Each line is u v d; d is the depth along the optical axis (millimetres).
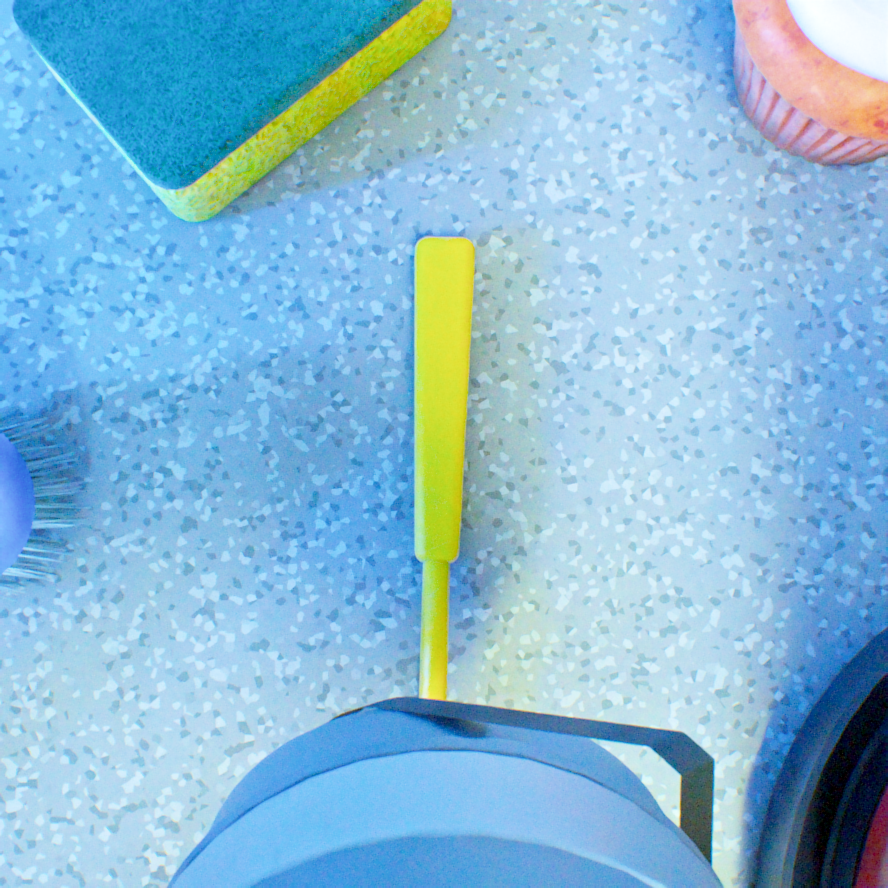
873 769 255
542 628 284
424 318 284
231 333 294
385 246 297
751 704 281
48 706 281
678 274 295
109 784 279
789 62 252
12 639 284
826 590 285
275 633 284
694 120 301
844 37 241
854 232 297
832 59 249
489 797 116
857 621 284
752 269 296
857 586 285
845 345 293
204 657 283
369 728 169
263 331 294
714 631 283
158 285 295
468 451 290
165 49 270
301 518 287
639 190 299
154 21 271
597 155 300
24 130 301
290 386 292
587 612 284
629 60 303
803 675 282
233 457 289
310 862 107
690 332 293
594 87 302
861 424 290
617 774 168
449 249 286
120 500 288
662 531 287
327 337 294
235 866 115
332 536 287
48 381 292
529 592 285
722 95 302
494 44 304
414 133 301
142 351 293
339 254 296
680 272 296
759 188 299
